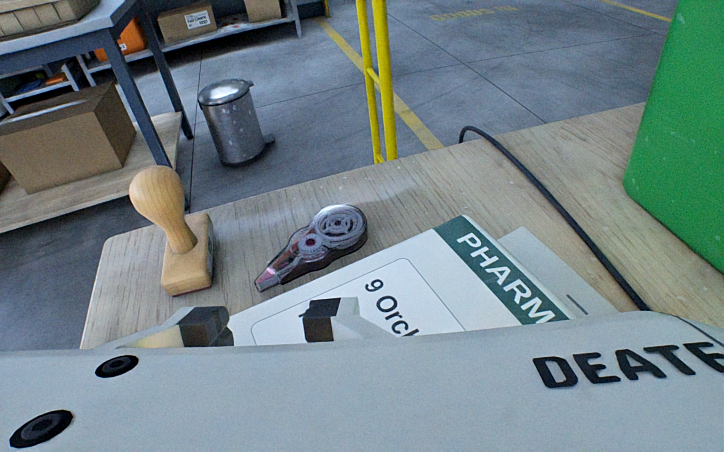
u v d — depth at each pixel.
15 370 0.073
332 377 0.064
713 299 0.204
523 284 0.177
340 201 0.302
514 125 2.016
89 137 1.641
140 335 0.106
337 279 0.192
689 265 0.223
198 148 2.189
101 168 1.749
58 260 1.638
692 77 0.196
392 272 0.191
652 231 0.247
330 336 0.112
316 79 2.694
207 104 1.765
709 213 0.210
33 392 0.065
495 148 0.332
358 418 0.053
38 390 0.065
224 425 0.054
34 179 1.690
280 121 2.297
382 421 0.052
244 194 1.820
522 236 0.242
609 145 0.322
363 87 2.514
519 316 0.165
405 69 2.666
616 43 2.788
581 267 0.233
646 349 0.058
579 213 0.266
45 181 1.711
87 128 1.613
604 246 0.243
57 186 1.744
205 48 3.627
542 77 2.416
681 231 0.232
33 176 1.680
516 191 0.290
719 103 0.187
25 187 1.702
